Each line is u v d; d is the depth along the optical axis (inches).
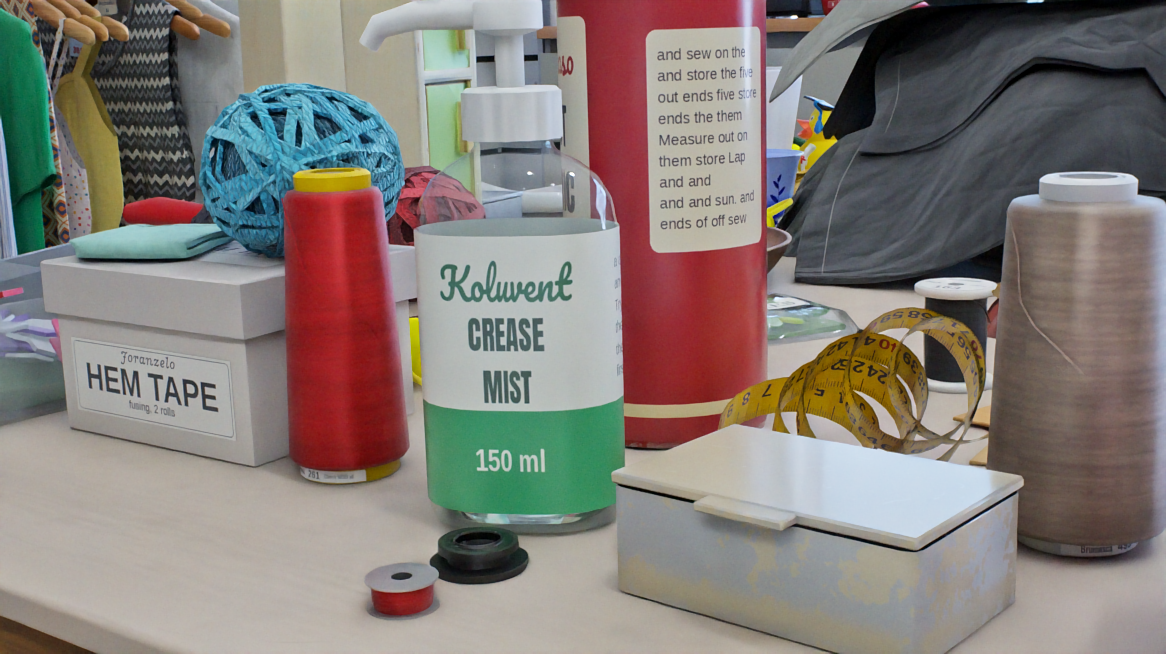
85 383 23.68
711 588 15.52
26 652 18.28
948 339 19.86
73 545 18.52
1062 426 16.50
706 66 20.77
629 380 21.74
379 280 20.44
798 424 19.96
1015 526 15.54
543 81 120.18
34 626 16.98
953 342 19.77
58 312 23.55
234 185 21.80
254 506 19.85
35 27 70.40
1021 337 16.73
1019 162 33.52
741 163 21.37
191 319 21.64
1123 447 16.42
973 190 34.04
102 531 19.02
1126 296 16.16
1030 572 16.64
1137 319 16.23
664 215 21.10
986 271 36.52
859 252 35.78
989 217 33.31
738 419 21.17
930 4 46.13
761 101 21.71
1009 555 15.50
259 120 22.14
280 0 42.67
